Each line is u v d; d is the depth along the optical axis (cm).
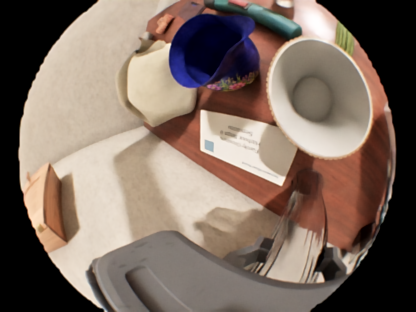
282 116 9.4
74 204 16.8
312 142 8.7
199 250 6.2
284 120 9.4
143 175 30.9
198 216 23.6
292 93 14.1
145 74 19.0
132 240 16.4
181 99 24.9
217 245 18.6
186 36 10.9
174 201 25.9
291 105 13.3
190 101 26.1
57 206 11.6
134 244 5.8
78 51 13.4
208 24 8.9
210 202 27.0
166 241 6.9
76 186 21.1
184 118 33.3
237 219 23.7
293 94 14.2
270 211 25.6
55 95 14.8
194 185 30.8
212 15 6.4
